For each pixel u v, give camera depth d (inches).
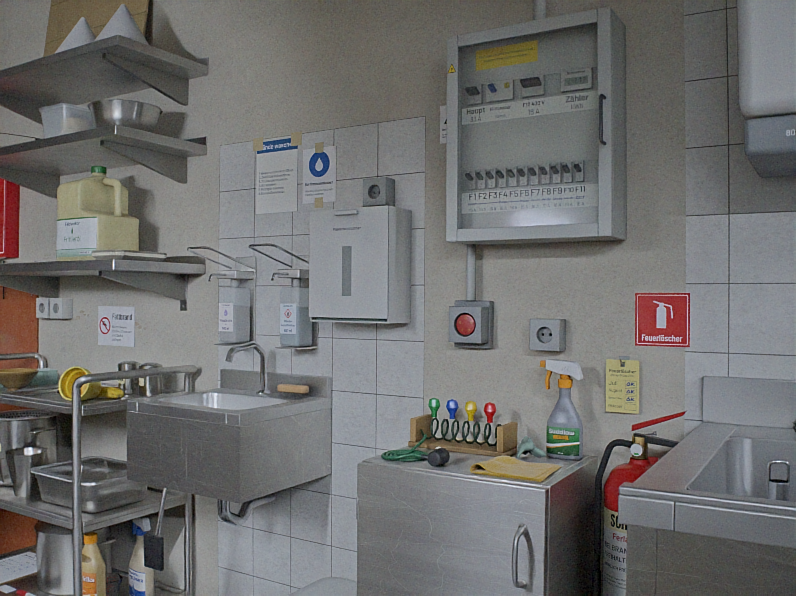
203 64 94.61
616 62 63.97
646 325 65.77
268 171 88.84
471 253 73.20
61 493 87.55
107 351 104.49
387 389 80.05
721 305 62.60
